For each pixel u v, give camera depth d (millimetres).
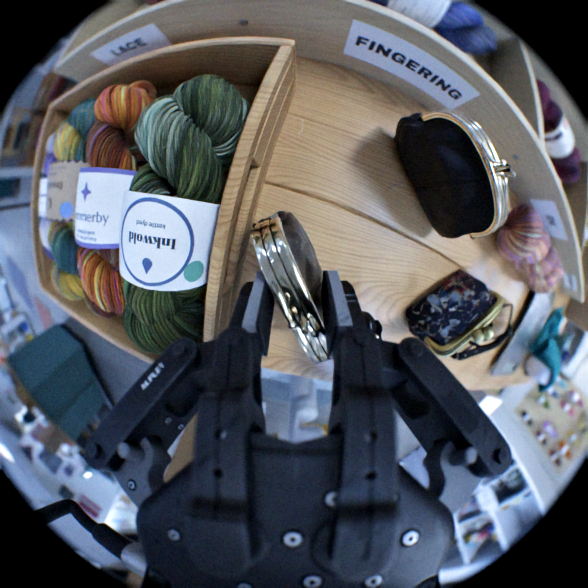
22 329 1156
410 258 154
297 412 480
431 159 85
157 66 54
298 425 445
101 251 96
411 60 52
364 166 127
